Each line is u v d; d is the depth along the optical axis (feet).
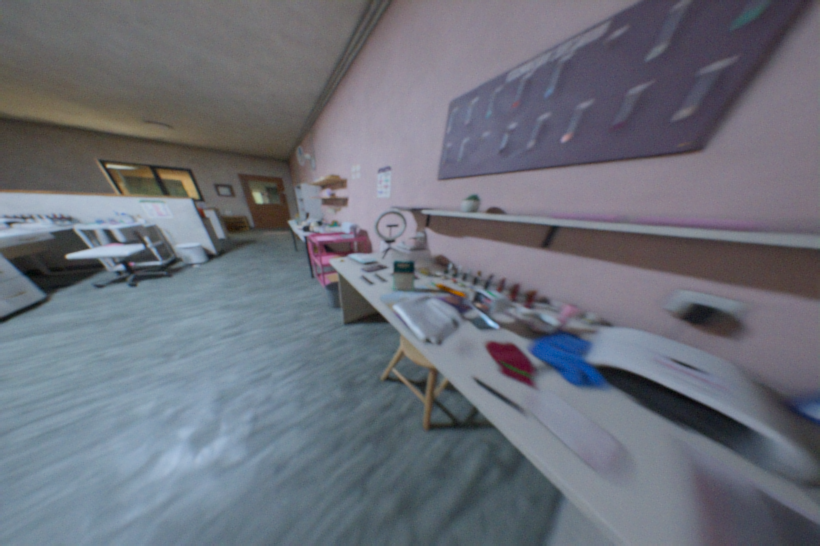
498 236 2.645
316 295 5.965
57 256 6.595
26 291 4.620
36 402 2.635
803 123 1.055
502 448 2.351
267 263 8.739
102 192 12.834
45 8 3.854
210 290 5.993
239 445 2.271
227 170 15.829
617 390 1.214
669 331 1.602
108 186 12.865
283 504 1.845
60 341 3.715
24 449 2.155
